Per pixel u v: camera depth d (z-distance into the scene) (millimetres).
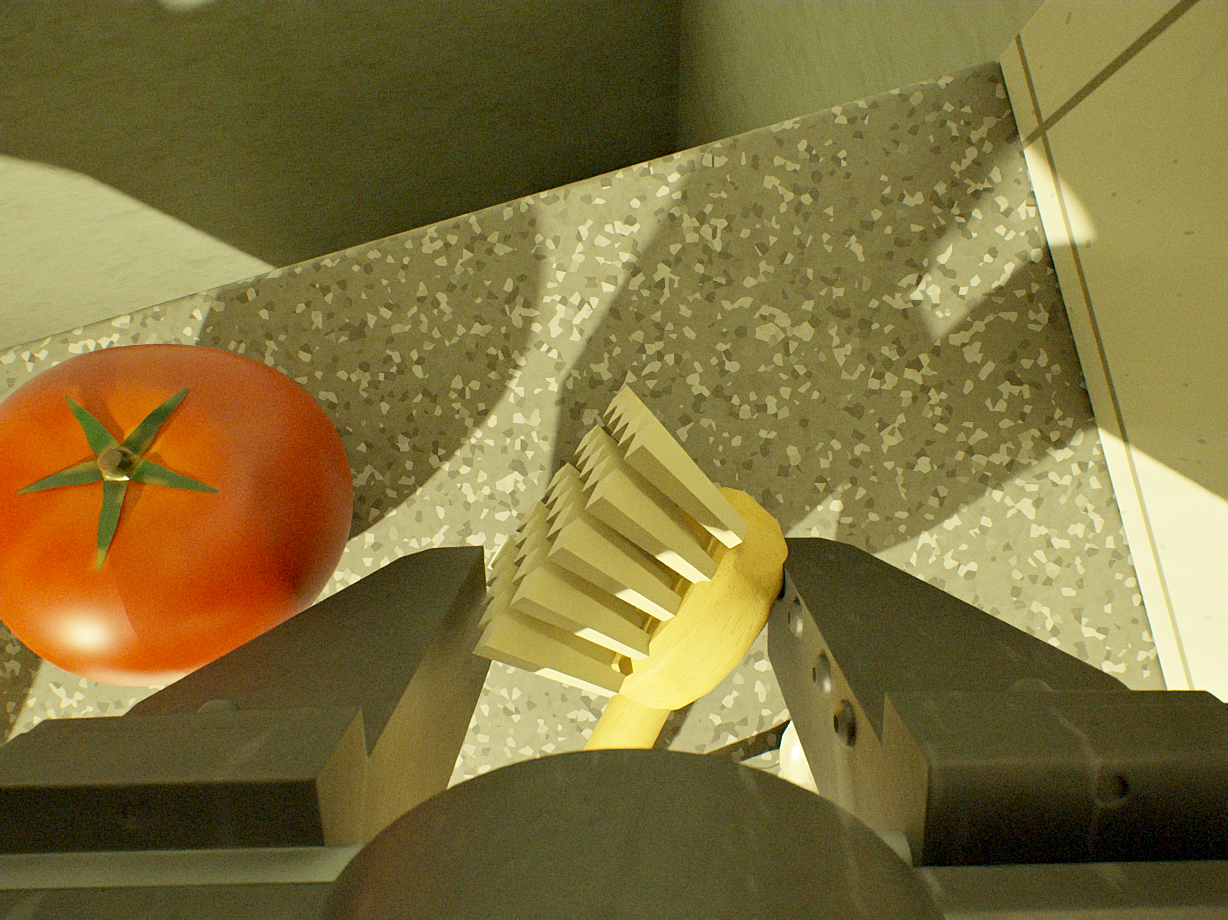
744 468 177
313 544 143
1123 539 173
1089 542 173
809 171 175
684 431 177
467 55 566
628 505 125
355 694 100
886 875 56
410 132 654
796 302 175
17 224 630
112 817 73
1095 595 174
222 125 570
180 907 66
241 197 687
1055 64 152
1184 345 138
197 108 541
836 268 175
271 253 830
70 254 707
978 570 175
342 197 742
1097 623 174
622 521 126
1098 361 165
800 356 176
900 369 175
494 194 834
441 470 180
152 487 130
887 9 232
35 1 411
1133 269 146
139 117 534
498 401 179
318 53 517
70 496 128
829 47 290
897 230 174
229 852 74
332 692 101
